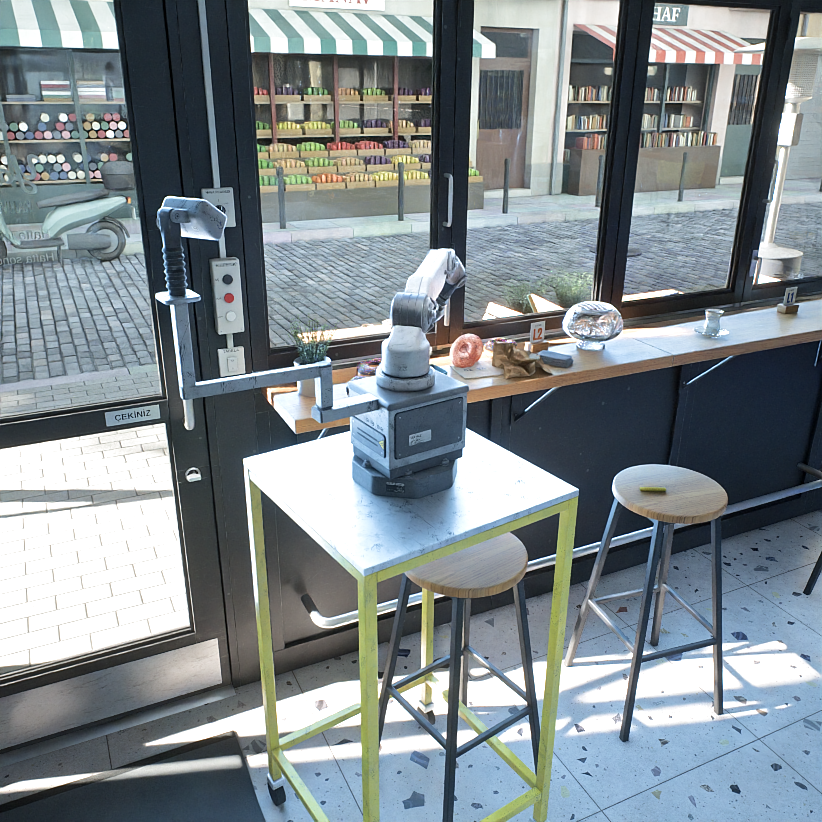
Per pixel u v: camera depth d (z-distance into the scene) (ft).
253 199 6.809
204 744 7.766
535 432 9.206
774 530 11.642
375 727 5.046
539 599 10.033
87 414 6.844
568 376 7.671
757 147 9.128
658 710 8.261
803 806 7.170
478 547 6.639
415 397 5.142
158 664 8.018
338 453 5.978
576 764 7.595
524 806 6.404
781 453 11.398
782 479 11.626
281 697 8.395
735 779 7.445
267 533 8.022
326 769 7.517
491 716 8.165
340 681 8.627
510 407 8.837
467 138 7.487
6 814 7.007
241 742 7.817
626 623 9.597
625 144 8.298
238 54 6.359
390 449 5.149
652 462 10.264
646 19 7.889
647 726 8.053
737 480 11.169
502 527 5.141
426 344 5.270
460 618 6.236
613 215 8.549
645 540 10.744
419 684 7.744
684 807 7.151
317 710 8.225
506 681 7.269
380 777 7.435
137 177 6.397
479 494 5.395
